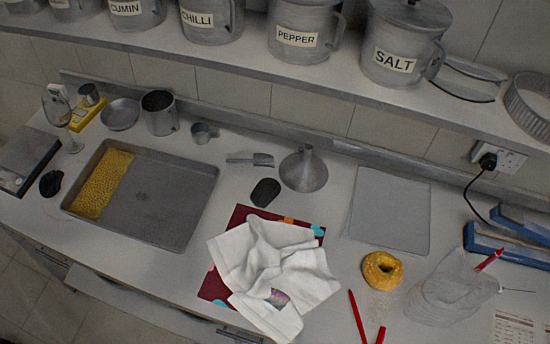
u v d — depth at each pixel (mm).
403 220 992
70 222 940
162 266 883
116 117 1201
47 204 970
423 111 667
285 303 823
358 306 843
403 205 1024
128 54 1122
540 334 786
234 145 1145
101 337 1525
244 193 1035
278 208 1010
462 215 1018
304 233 961
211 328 1456
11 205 957
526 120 640
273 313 816
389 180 1078
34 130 1090
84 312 1591
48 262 1399
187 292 846
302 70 722
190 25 732
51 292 1633
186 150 1124
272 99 1089
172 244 923
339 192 1053
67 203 956
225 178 1065
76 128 1130
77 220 946
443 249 945
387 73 676
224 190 1038
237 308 827
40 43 1205
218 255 909
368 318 824
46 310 1572
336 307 840
